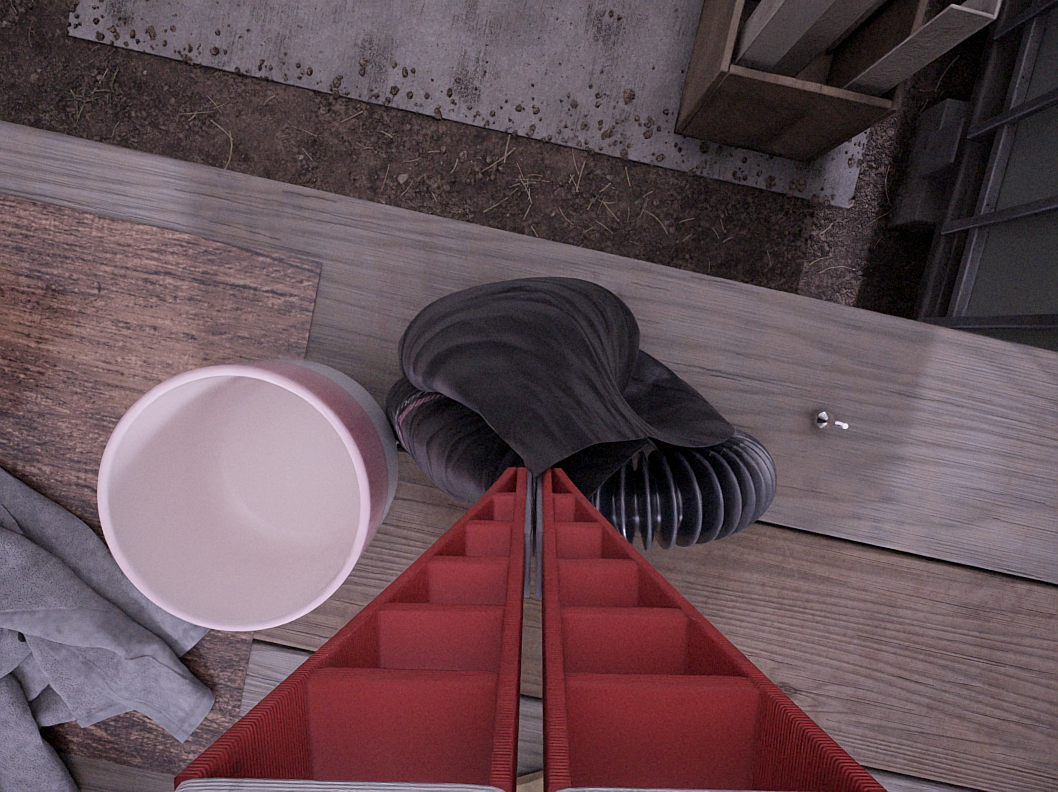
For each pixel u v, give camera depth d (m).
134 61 1.226
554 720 0.064
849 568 0.486
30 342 0.472
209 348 0.472
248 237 0.466
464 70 1.220
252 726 0.063
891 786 0.502
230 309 0.470
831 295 1.260
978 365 0.472
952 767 0.500
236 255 0.466
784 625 0.490
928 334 0.470
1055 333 0.790
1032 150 0.895
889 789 0.502
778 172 1.234
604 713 0.071
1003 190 0.936
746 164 1.233
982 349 0.471
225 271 0.467
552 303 0.294
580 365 0.253
